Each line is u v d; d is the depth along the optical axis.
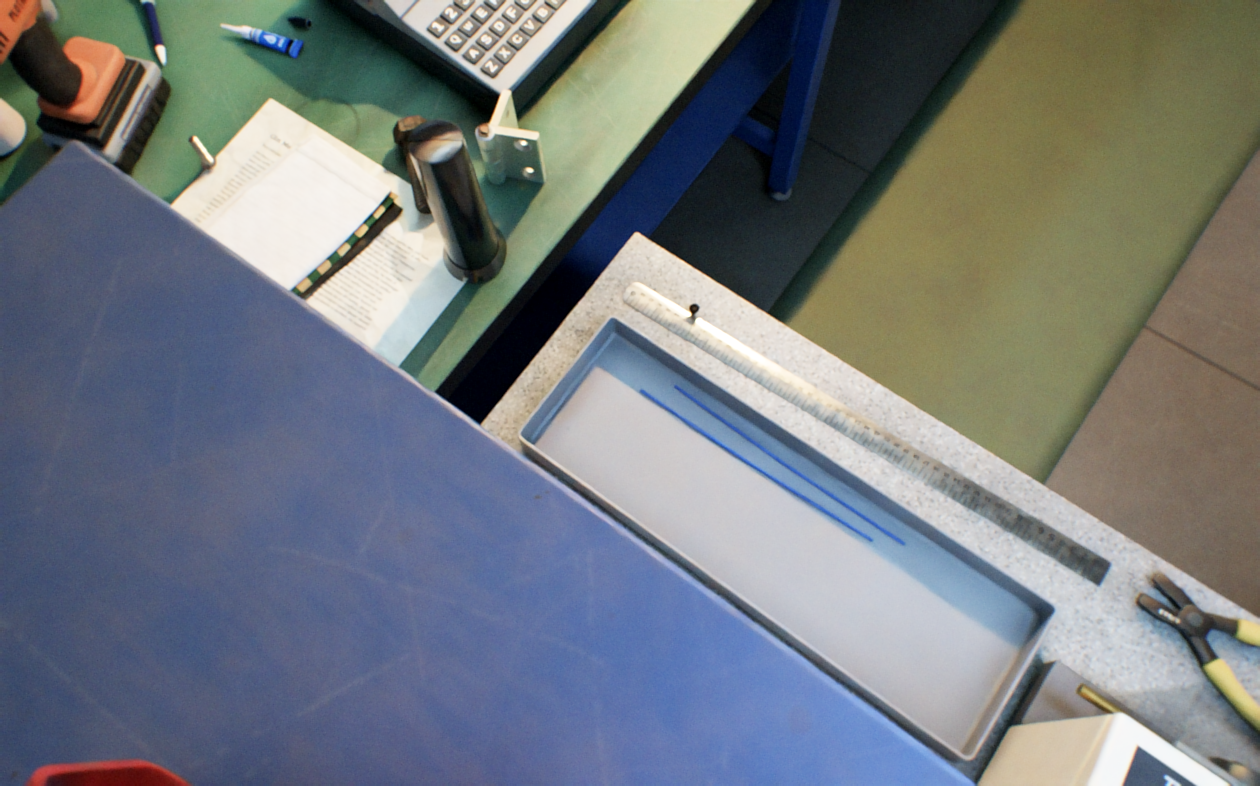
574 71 1.070
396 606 0.256
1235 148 1.927
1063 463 1.742
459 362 0.965
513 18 1.022
